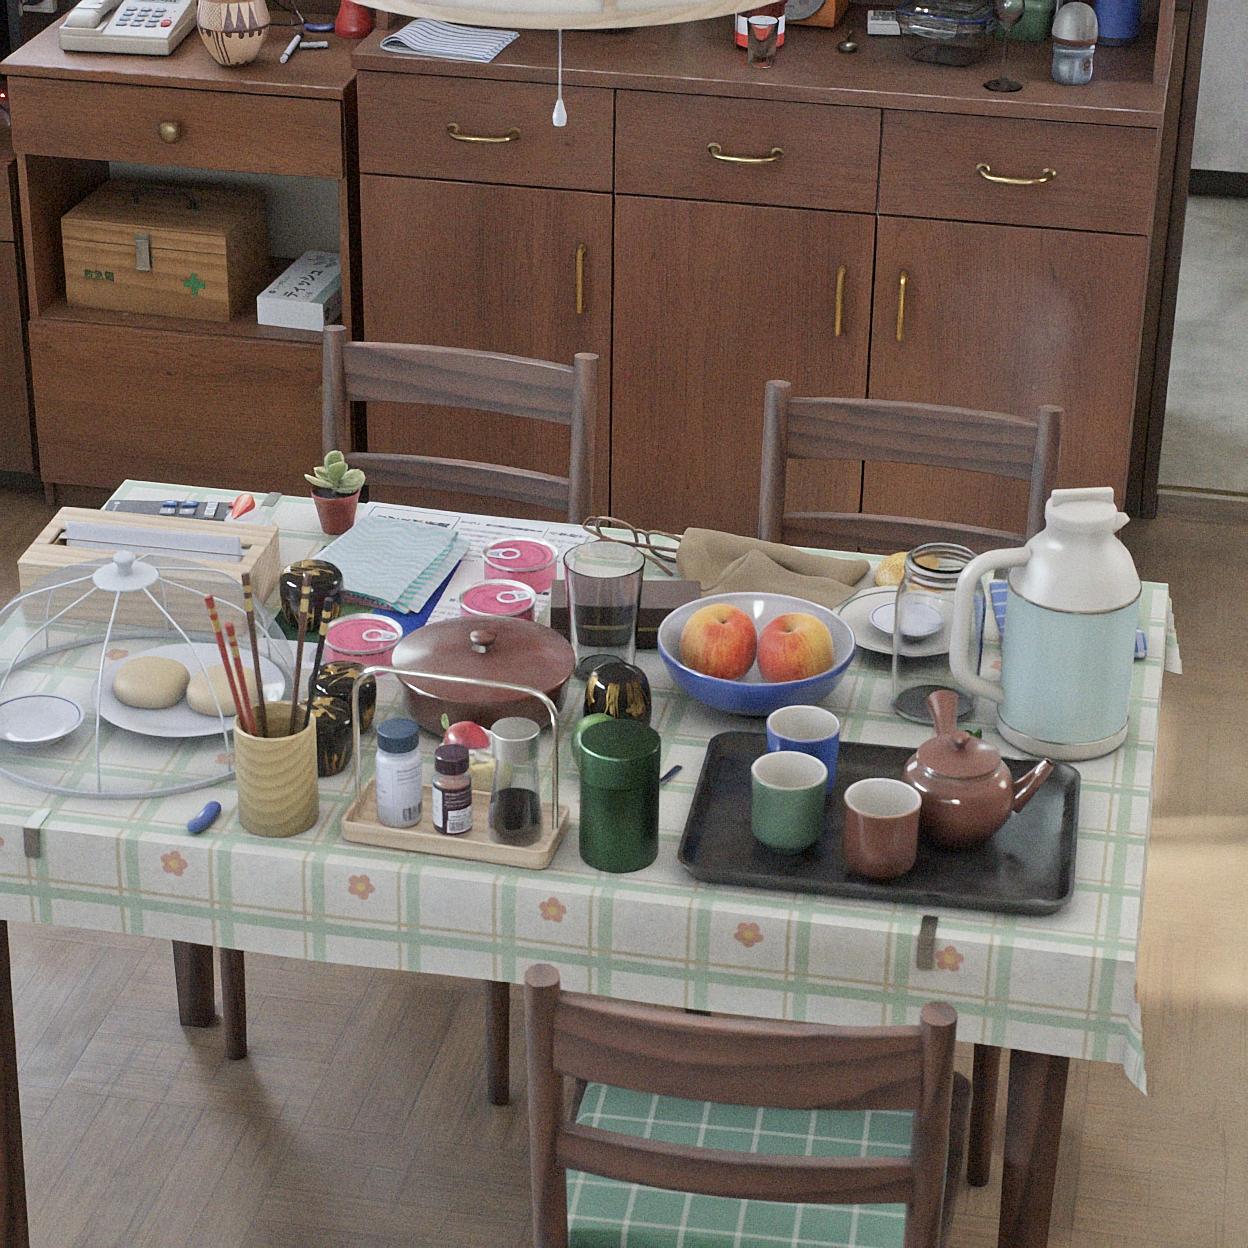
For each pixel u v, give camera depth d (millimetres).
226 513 3504
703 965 2828
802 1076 2499
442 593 3382
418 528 3463
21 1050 3836
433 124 4723
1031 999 2771
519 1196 3584
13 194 5065
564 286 4803
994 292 4659
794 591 3349
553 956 2861
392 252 4838
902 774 2903
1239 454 5560
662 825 2939
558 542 3505
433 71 4672
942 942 2768
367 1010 3925
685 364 4822
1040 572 2991
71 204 5229
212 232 5046
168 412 5144
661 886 2840
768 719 2955
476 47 4693
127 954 4035
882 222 4645
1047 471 3629
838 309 4693
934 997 2794
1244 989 3993
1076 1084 3798
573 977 2867
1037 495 3642
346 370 3834
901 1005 2806
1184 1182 3623
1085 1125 3722
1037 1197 2943
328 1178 3610
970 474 4807
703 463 4895
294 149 4875
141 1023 3893
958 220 4628
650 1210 2788
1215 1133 3711
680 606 3248
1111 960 2740
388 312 4888
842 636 3175
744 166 4649
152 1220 3535
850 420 3682
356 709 2884
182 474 5194
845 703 3165
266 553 3342
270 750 2863
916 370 4745
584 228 4751
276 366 5061
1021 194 4579
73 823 2929
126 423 5171
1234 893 4205
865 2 4974
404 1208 3561
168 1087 3770
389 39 4699
